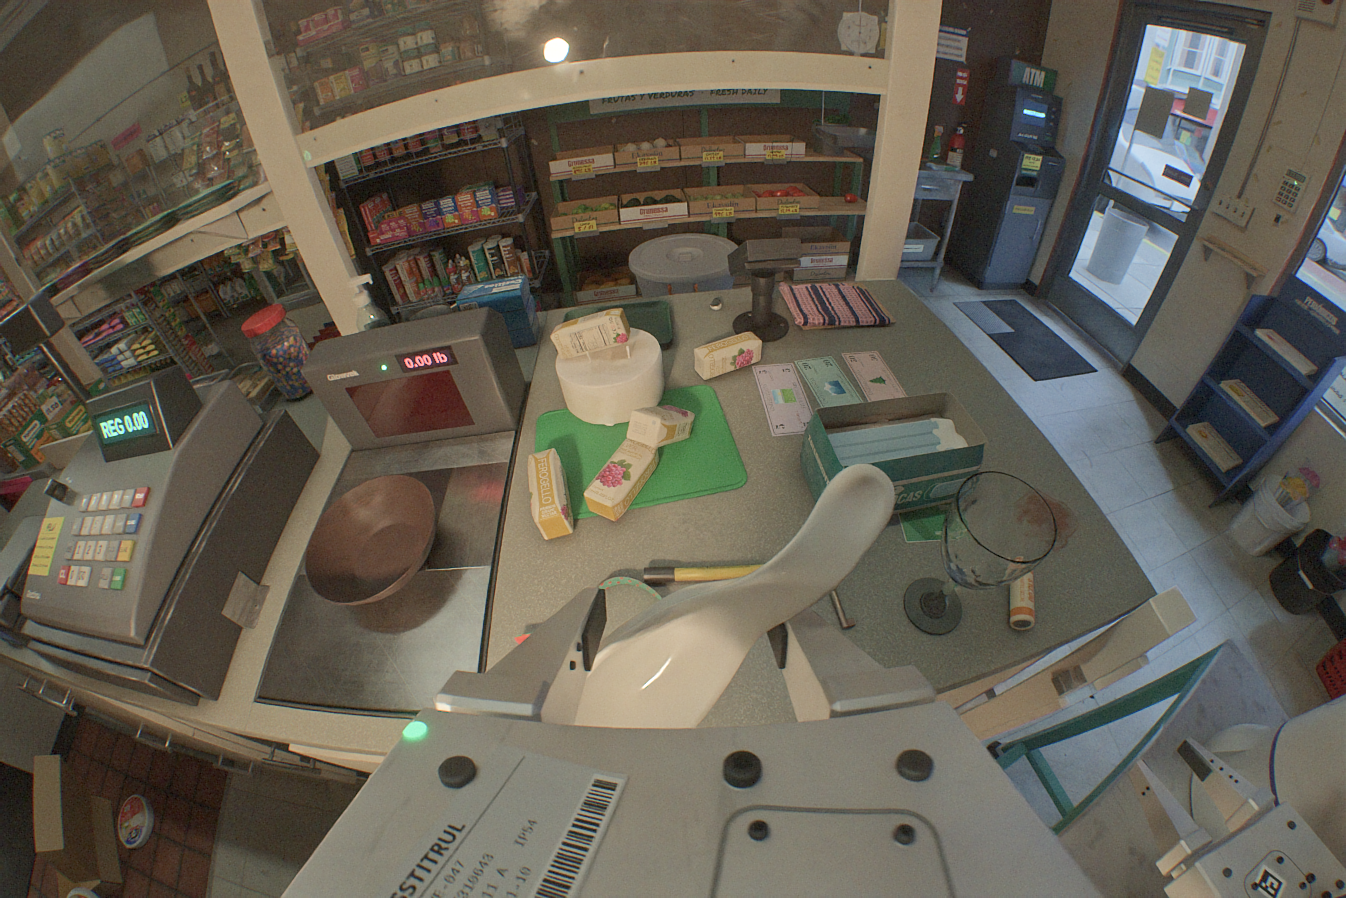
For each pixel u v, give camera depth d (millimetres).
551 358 747
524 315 736
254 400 678
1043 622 375
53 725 653
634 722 153
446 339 513
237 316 3546
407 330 531
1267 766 201
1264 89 861
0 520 655
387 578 448
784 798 54
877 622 402
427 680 368
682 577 441
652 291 2005
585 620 129
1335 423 907
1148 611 340
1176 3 1083
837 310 790
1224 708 326
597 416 606
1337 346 848
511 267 2212
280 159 565
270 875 674
